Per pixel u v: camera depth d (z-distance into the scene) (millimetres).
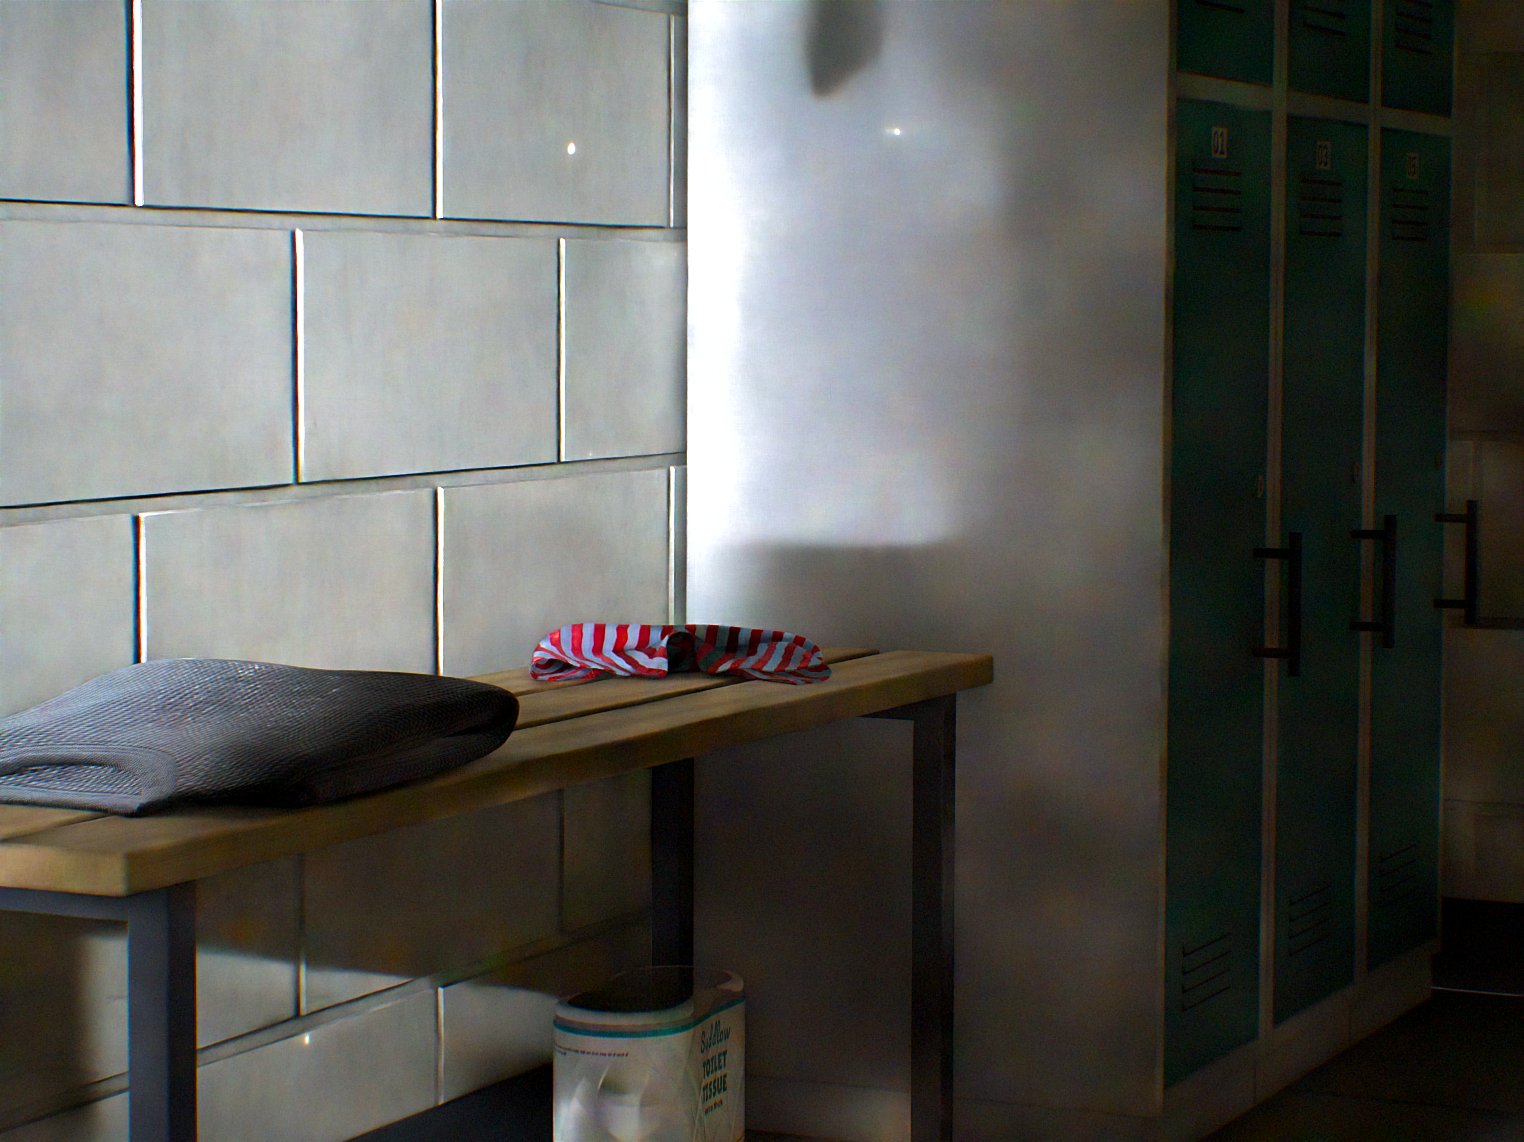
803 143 3186
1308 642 3444
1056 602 3111
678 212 3241
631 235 3167
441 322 2878
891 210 3154
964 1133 3183
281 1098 2715
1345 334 3515
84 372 2463
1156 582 3070
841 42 3164
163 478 2549
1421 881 3830
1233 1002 3281
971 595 3145
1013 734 3136
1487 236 3890
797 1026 3245
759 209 3209
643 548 3201
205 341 2589
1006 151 3104
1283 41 3309
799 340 3200
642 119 3171
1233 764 3257
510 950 3022
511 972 3017
